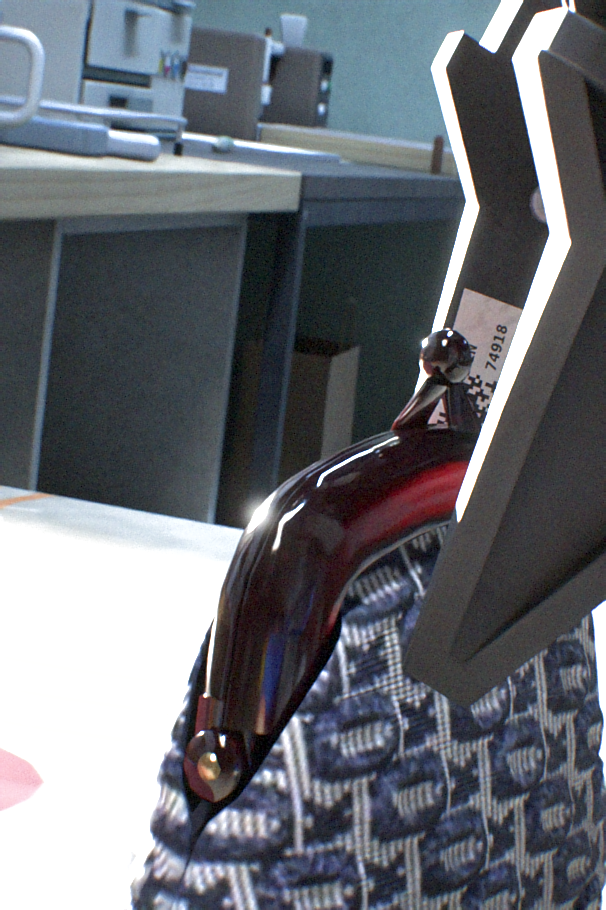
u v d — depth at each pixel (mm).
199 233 2432
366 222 2757
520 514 323
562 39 286
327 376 3566
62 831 519
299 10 3977
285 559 320
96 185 1800
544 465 321
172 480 2459
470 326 396
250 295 4035
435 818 336
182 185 2019
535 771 361
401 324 3979
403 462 341
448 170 3401
